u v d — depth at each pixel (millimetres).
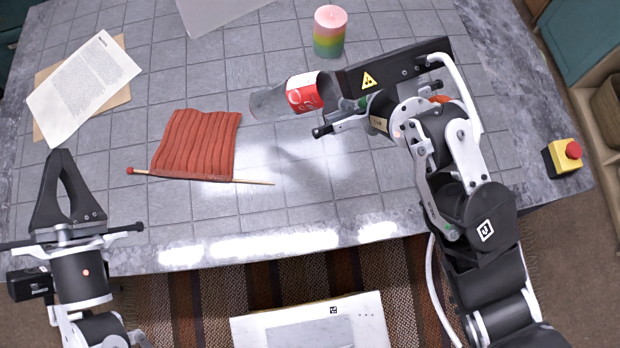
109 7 848
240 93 743
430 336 1214
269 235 645
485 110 732
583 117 1458
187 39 796
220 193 669
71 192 323
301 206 661
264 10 825
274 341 784
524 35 819
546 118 731
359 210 658
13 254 249
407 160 692
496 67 777
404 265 1310
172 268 622
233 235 644
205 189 672
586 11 1292
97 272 298
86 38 811
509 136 711
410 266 1308
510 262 306
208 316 1244
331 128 410
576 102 1494
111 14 837
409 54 334
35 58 800
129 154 696
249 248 636
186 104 735
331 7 699
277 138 707
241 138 708
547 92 757
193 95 742
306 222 651
